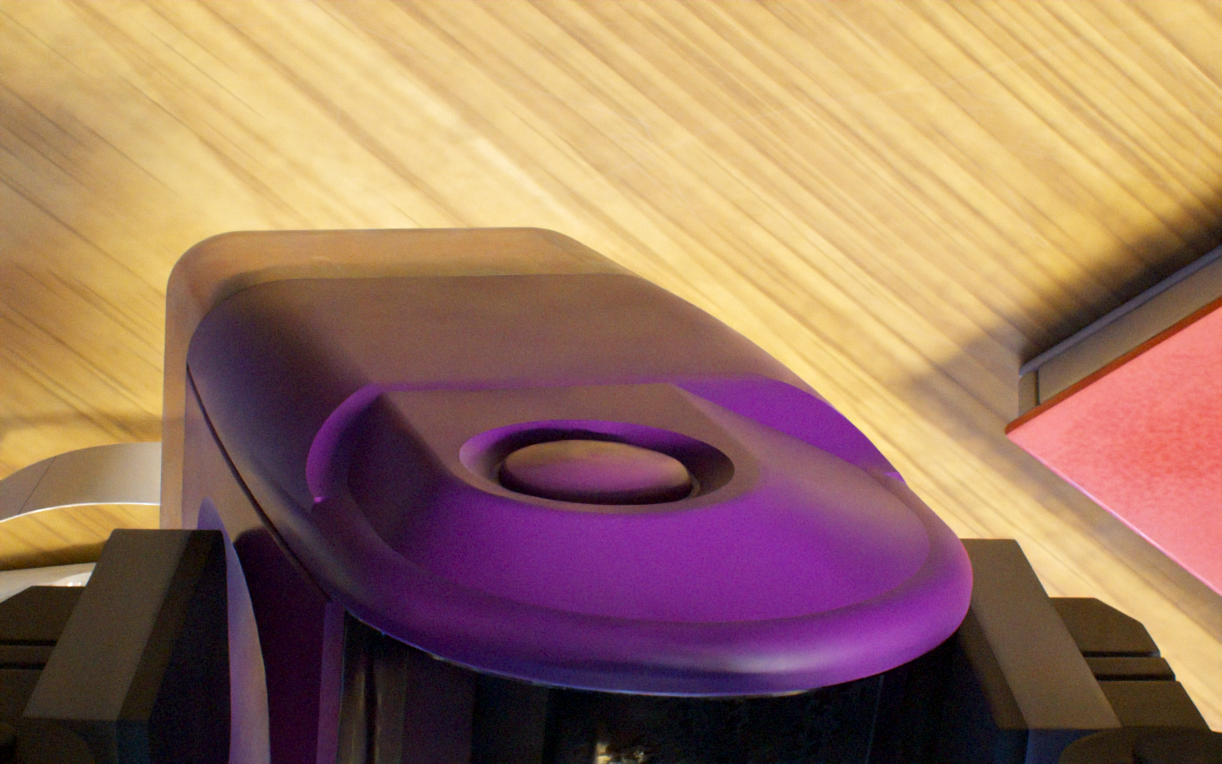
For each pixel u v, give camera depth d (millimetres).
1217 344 269
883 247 287
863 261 288
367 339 173
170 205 295
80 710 137
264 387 168
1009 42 269
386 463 154
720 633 138
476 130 284
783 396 169
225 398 173
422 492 149
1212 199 278
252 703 180
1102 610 166
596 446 155
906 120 276
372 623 144
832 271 290
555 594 140
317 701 152
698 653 137
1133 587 313
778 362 177
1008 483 306
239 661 186
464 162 286
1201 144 273
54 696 139
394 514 149
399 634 142
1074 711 140
